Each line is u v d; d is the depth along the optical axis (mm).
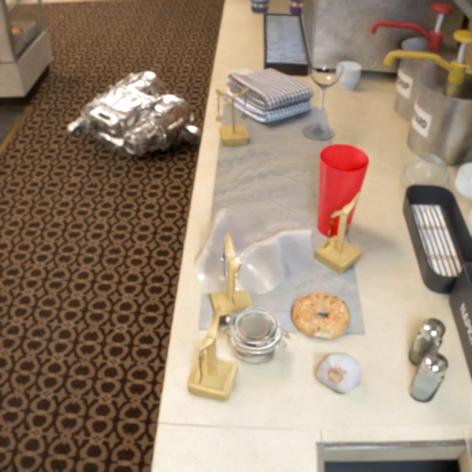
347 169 956
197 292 887
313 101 1379
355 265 936
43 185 2549
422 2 1318
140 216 2381
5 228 2313
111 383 1742
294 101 1275
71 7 4529
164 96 2705
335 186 896
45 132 2916
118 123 2592
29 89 3171
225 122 1288
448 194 1025
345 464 926
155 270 2136
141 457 1547
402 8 1333
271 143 1220
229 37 1702
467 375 762
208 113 1325
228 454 674
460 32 1037
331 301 835
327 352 798
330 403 732
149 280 2095
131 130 2577
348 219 955
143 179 2586
